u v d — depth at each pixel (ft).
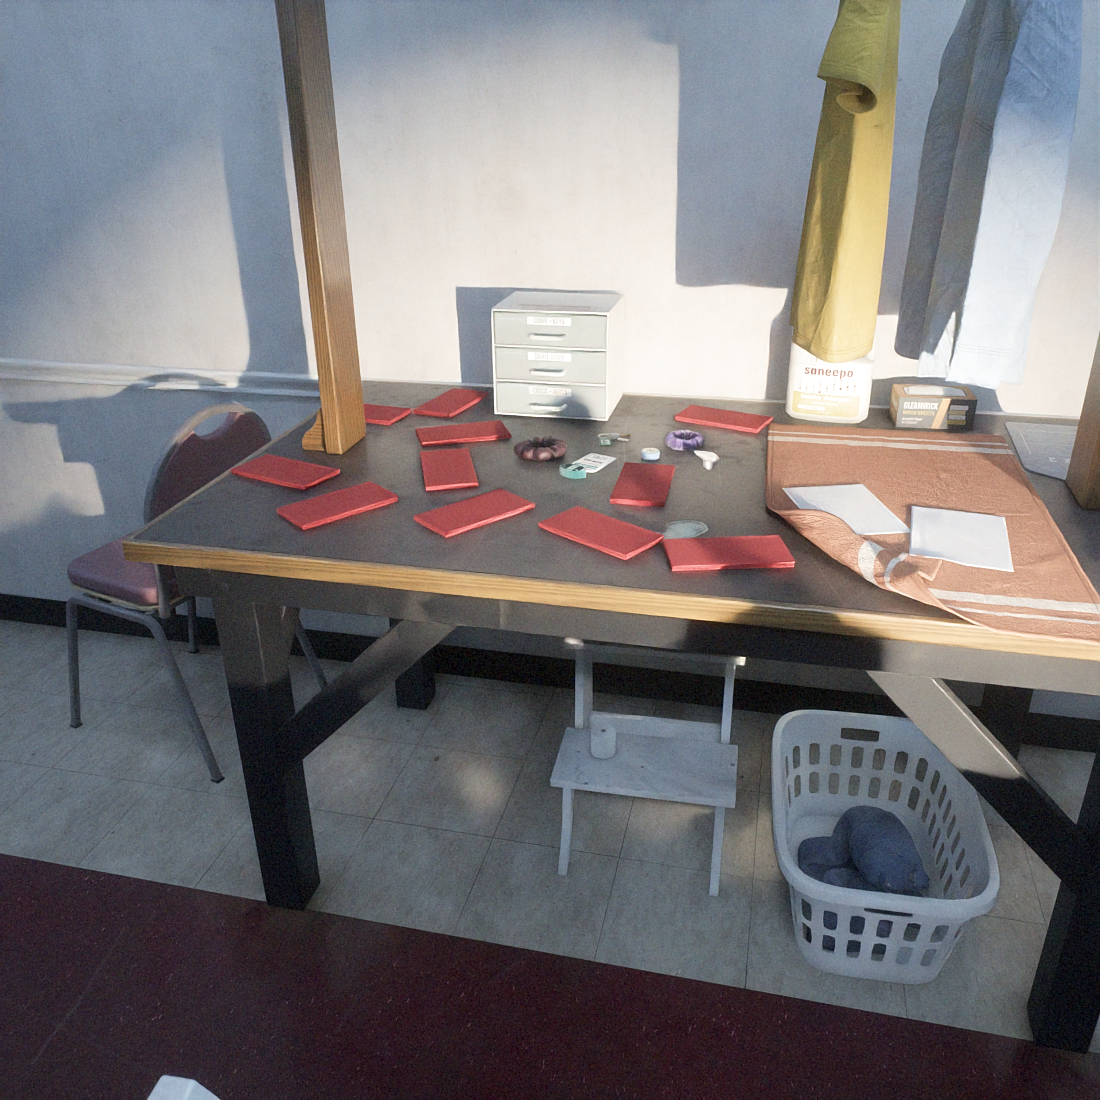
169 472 7.479
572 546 5.462
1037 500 5.943
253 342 8.797
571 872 7.335
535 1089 5.757
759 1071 5.843
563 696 9.442
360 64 7.584
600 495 6.132
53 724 9.132
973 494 6.032
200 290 8.704
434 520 5.730
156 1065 5.930
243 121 7.982
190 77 7.933
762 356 7.801
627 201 7.548
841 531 5.222
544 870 7.357
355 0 7.399
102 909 7.064
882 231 5.293
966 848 6.578
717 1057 5.930
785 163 7.180
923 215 5.847
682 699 9.302
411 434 7.250
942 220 5.783
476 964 6.580
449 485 6.245
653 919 6.913
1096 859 5.334
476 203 7.821
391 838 7.691
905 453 6.712
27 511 10.225
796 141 7.103
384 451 6.921
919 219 5.882
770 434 7.111
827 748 7.690
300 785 6.789
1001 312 4.907
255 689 6.236
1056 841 5.349
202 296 8.724
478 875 7.320
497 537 5.583
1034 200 4.680
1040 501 5.925
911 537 5.468
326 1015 6.233
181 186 8.339
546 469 6.557
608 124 7.349
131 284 8.838
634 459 6.709
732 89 7.059
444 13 7.293
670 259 7.654
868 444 6.887
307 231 6.225
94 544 10.201
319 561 5.338
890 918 6.050
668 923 6.879
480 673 9.724
